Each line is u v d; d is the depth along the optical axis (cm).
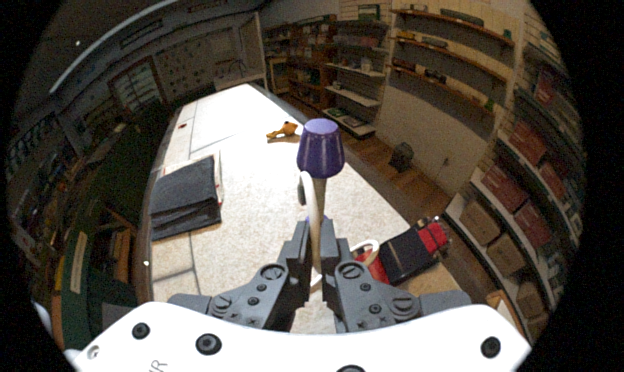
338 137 12.4
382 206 25.5
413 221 24.0
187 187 27.8
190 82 375.3
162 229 23.7
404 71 111.1
